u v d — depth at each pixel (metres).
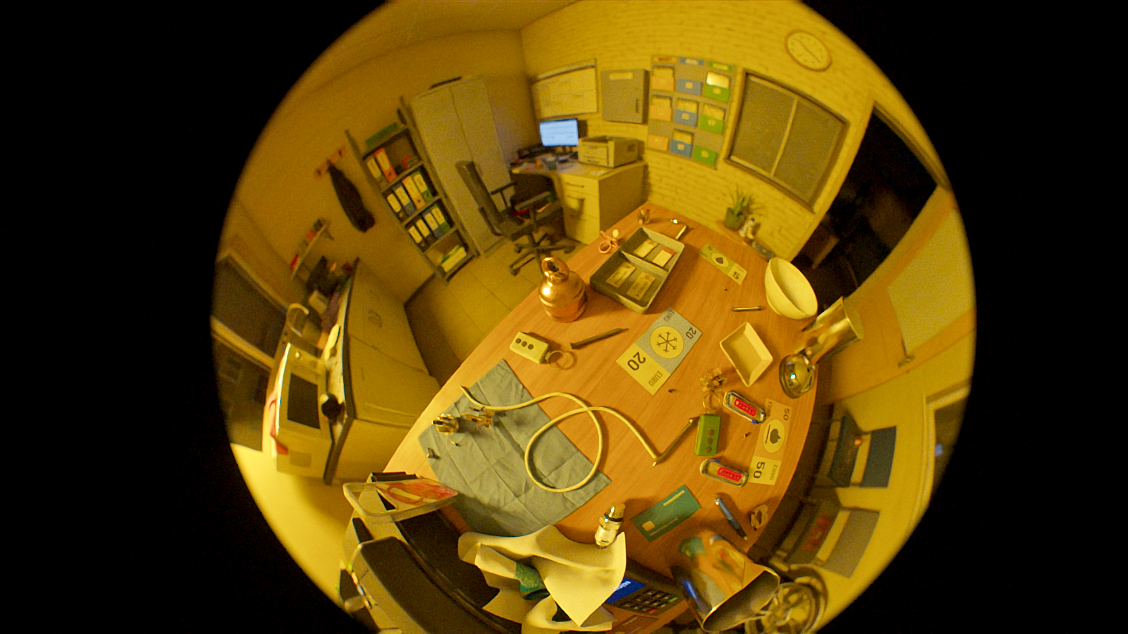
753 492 0.146
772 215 0.939
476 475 0.187
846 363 0.601
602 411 0.237
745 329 0.269
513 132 1.402
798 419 0.185
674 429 0.217
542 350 0.270
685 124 0.833
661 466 0.194
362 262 0.905
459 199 1.189
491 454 0.205
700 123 0.759
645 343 0.279
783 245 1.021
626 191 1.420
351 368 0.381
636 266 0.352
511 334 0.299
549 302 0.266
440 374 1.217
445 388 0.253
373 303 0.870
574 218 1.543
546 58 0.626
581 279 0.285
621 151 1.102
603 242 0.377
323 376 0.252
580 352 0.279
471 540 0.109
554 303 0.265
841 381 0.596
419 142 0.632
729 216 1.078
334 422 0.197
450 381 0.260
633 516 0.161
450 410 0.234
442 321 1.466
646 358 0.268
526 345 0.275
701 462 0.189
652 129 1.027
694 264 0.358
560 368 0.262
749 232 1.082
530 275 1.649
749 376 0.232
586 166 1.251
